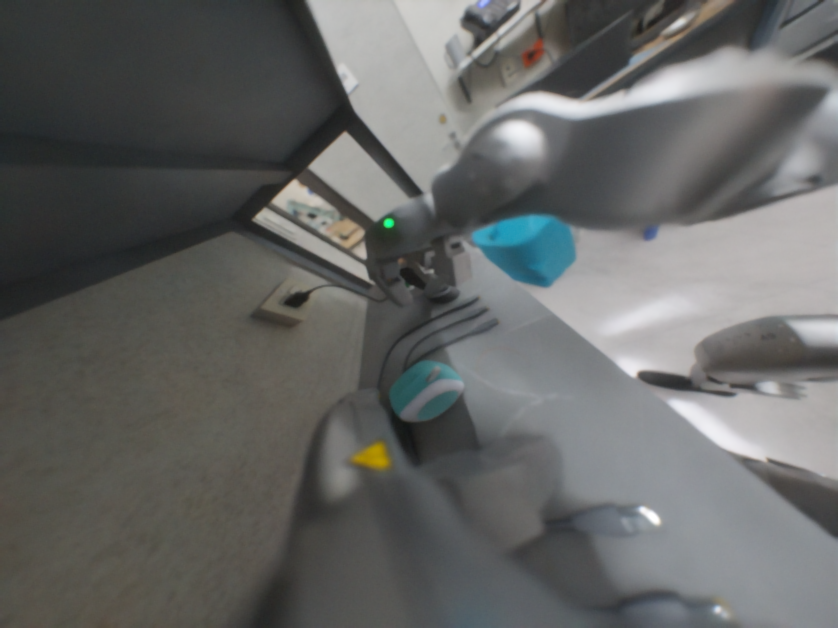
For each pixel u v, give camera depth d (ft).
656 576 0.342
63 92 0.291
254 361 0.881
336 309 1.546
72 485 0.445
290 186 17.696
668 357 2.260
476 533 0.218
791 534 0.309
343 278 1.836
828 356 0.678
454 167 0.296
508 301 0.926
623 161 0.180
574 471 0.471
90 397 0.535
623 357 2.476
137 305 0.730
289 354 1.020
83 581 0.393
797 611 0.276
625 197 0.192
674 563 0.341
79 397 0.523
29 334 0.534
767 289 2.199
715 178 0.166
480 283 1.124
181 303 0.834
